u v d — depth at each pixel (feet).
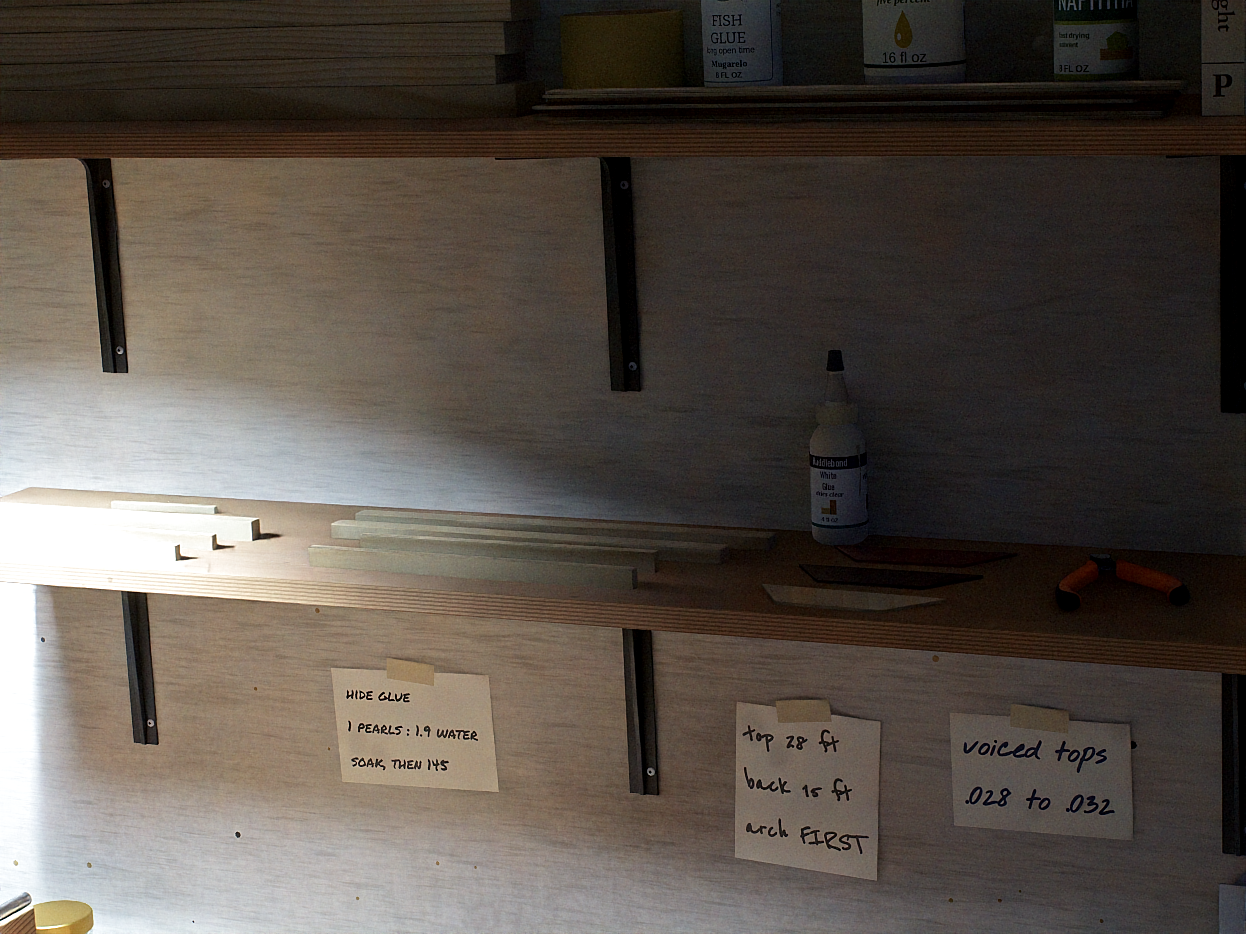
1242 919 6.646
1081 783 6.908
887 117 6.088
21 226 7.912
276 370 7.653
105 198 7.760
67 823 8.276
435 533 7.092
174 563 7.037
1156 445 6.660
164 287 7.751
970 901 7.103
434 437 7.487
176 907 8.169
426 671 7.639
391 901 7.847
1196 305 6.552
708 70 6.598
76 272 7.865
